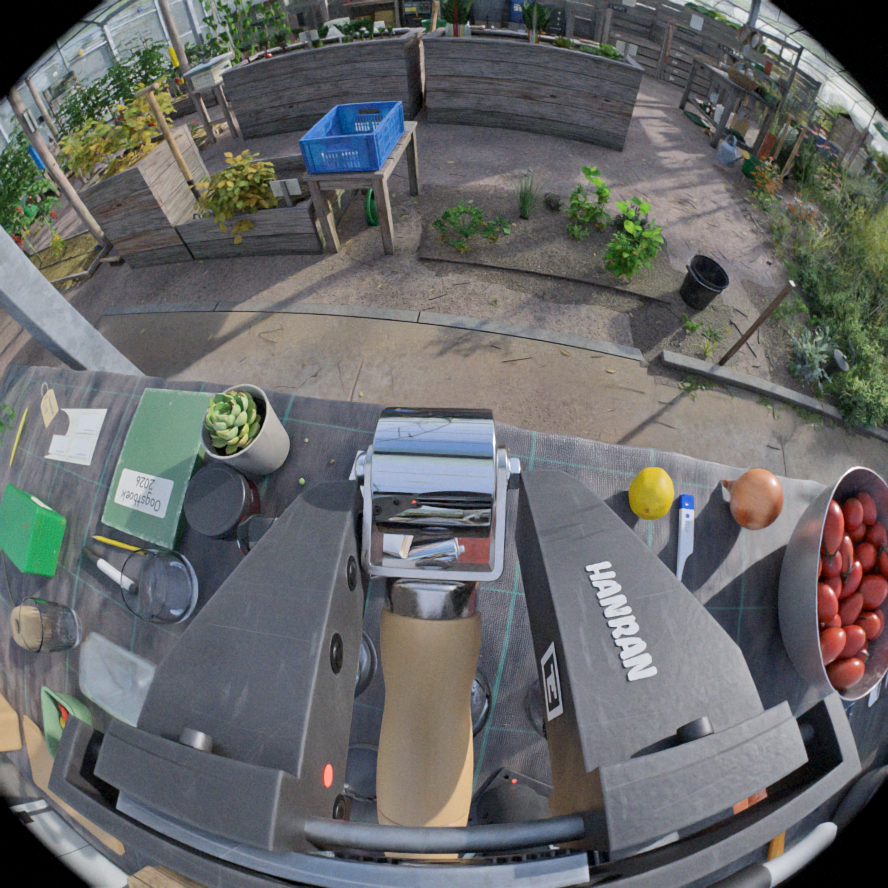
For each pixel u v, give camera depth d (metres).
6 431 0.503
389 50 1.620
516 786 0.302
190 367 1.462
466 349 1.424
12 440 0.494
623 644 0.056
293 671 0.056
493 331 1.448
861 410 1.221
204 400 0.472
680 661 0.051
